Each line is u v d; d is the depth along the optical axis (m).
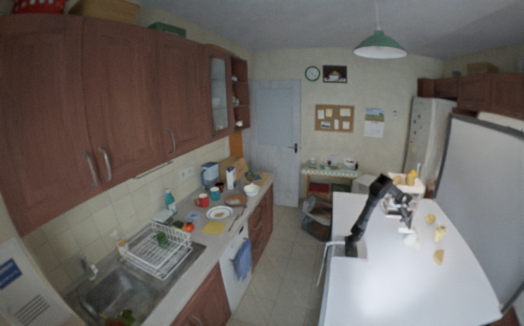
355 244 0.983
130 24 0.633
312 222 2.687
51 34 0.330
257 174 2.094
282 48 2.608
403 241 0.996
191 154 1.708
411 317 0.524
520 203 0.368
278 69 2.795
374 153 2.701
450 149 1.155
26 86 0.302
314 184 2.929
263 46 2.492
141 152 0.843
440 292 0.575
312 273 1.856
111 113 0.659
